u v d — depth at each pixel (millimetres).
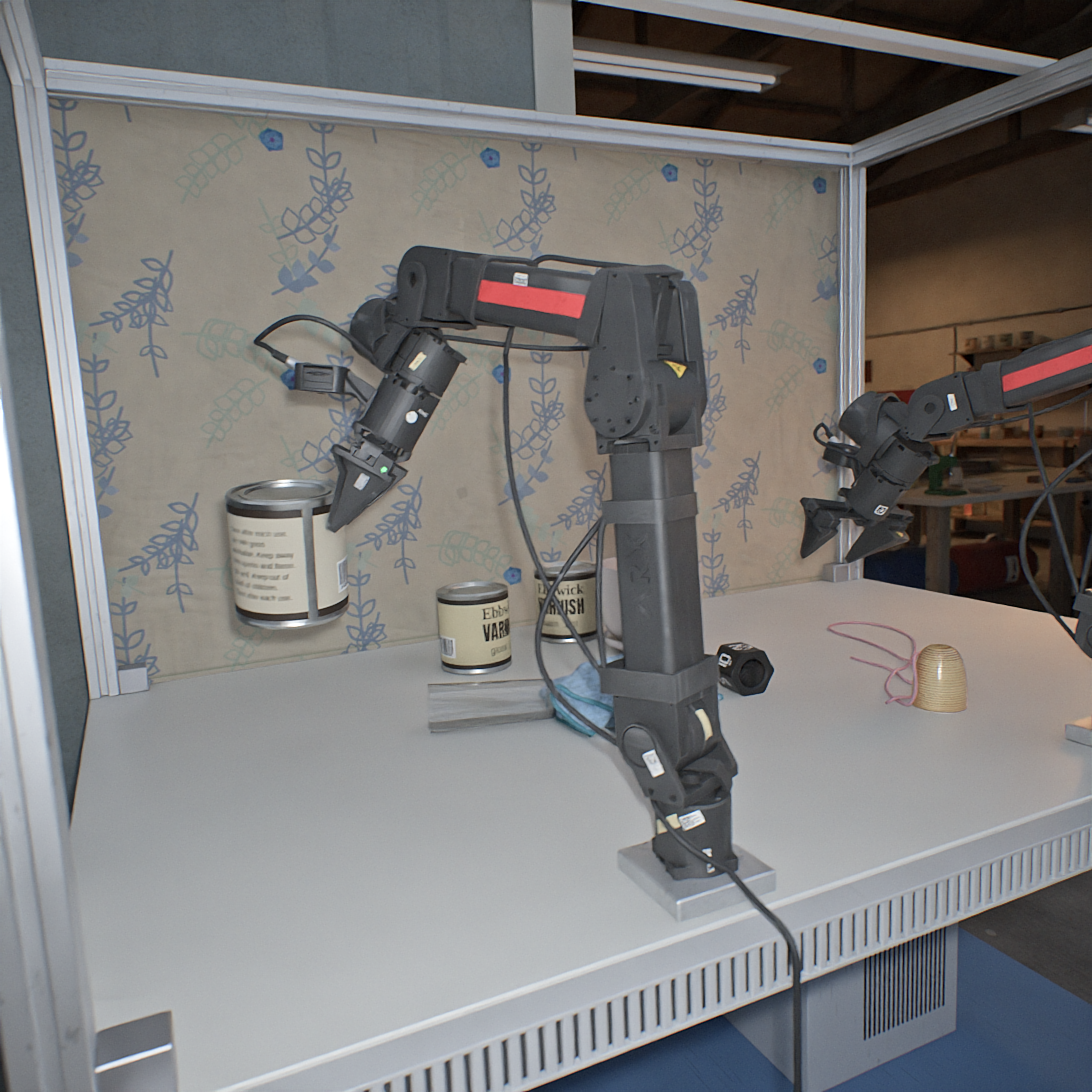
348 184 1386
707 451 1729
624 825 806
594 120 1507
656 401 633
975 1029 1455
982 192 8027
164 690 1307
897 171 8885
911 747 955
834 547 1895
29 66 1101
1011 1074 1354
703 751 690
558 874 725
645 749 668
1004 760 909
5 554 429
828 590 1783
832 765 917
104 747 1077
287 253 1360
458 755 995
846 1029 1344
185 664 1365
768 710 1093
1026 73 1402
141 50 1360
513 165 1496
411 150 1422
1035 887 750
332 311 1398
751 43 4438
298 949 638
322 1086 508
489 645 1307
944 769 894
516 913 671
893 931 684
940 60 1331
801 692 1156
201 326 1320
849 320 1795
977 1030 1452
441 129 1412
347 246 1396
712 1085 1362
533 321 703
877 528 1172
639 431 645
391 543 1481
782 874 708
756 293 1736
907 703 1076
